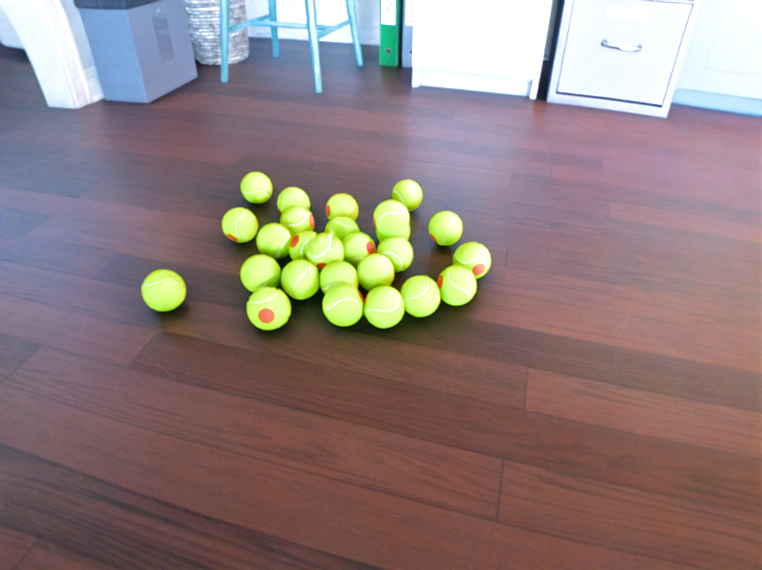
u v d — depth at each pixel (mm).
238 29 1782
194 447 624
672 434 646
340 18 2268
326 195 1144
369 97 1690
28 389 688
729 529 543
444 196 1148
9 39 2127
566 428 653
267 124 1483
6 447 613
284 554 524
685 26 1436
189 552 522
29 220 1050
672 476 598
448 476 598
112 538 529
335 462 610
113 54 1555
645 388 708
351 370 726
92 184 1178
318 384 705
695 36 1540
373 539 538
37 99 1706
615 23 1479
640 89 1575
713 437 641
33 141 1399
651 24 1451
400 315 775
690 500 572
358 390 697
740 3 1468
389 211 873
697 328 808
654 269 934
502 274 915
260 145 1361
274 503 569
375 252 966
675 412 674
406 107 1617
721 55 1557
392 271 844
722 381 718
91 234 1004
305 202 1025
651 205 1130
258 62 2028
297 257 892
